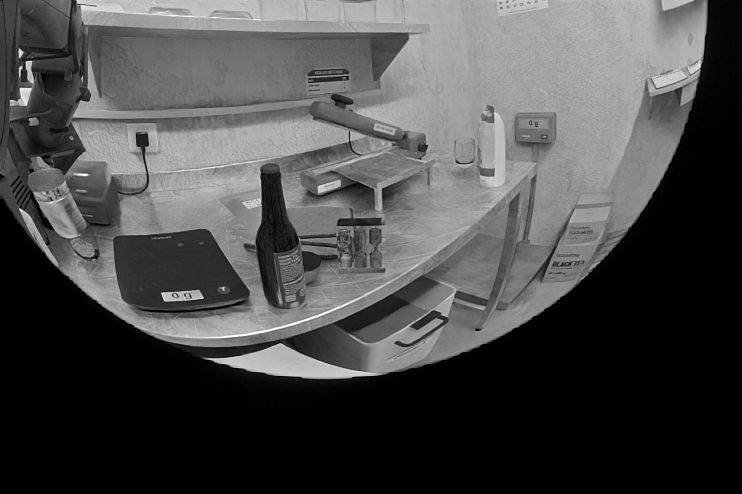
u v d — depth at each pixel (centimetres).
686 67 52.4
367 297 29.3
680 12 62.9
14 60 6.8
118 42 69.3
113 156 61.2
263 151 85.1
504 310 57.2
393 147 87.8
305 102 95.4
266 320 23.3
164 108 72.5
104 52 66.6
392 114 116.6
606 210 62.6
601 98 97.8
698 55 43.8
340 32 80.8
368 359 28.8
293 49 98.7
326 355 39.9
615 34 96.1
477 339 40.2
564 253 64.9
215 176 73.8
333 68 105.0
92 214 36.6
